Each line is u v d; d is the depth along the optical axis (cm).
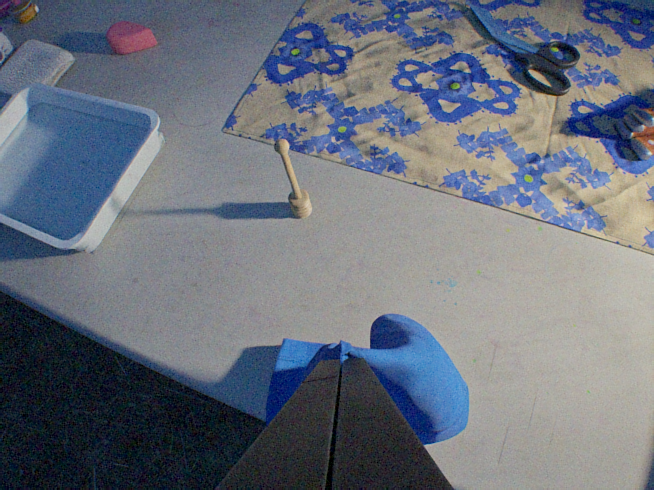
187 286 42.4
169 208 46.6
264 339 39.5
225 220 45.2
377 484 6.1
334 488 6.0
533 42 52.5
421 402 20.9
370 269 41.5
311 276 41.7
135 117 48.6
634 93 47.8
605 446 32.8
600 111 47.0
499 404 35.2
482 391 35.8
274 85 52.8
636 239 40.1
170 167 49.0
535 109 47.8
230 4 61.2
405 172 45.7
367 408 9.3
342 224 43.8
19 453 106.6
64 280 44.0
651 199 41.8
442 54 52.7
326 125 49.3
